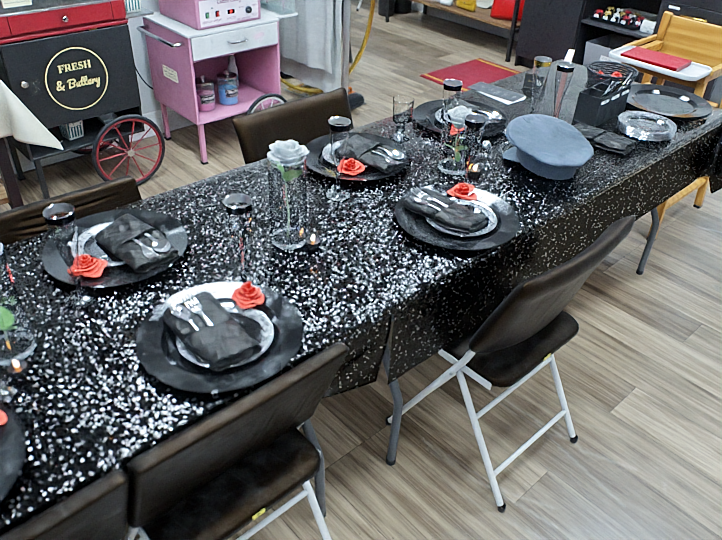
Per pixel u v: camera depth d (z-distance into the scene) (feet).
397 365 5.146
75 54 9.299
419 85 15.337
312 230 5.465
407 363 5.249
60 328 4.349
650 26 14.175
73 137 10.189
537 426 6.988
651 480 6.479
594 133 7.137
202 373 4.042
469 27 19.550
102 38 9.454
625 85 7.604
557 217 5.932
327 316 4.561
